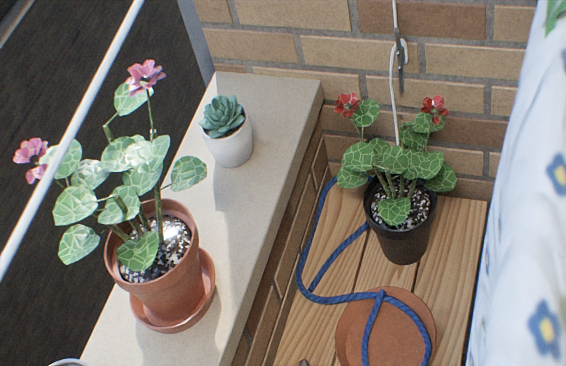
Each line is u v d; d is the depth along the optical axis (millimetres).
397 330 1182
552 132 252
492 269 396
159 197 911
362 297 1195
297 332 1219
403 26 1119
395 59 1170
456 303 1198
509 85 1144
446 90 1186
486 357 232
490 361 224
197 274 991
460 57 1131
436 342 1165
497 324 229
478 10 1058
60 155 374
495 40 1088
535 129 260
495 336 227
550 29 284
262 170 1156
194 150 1208
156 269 940
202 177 890
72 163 840
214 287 1036
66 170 840
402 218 1087
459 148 1277
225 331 999
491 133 1226
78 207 794
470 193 1351
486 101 1182
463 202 1312
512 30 1066
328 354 1186
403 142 1129
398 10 1100
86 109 390
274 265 1177
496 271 256
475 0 1051
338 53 1197
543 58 281
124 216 830
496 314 234
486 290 423
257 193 1130
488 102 1182
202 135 1225
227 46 1262
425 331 1152
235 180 1154
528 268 224
